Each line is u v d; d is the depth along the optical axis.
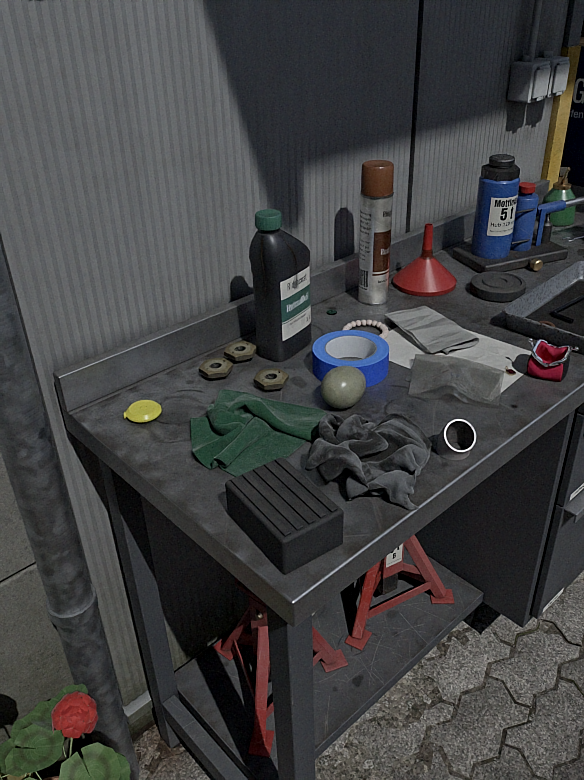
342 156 1.244
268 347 1.099
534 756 1.418
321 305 1.280
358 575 0.771
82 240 0.961
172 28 0.935
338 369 0.968
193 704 1.352
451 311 1.243
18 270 0.915
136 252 1.027
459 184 1.521
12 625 1.172
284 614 0.722
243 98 1.053
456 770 1.400
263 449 0.912
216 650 1.452
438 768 1.405
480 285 1.280
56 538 1.020
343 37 1.142
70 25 0.845
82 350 1.027
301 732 0.926
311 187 1.221
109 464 0.951
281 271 1.027
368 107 1.242
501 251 1.379
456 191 1.520
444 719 1.493
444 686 1.559
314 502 0.750
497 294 1.258
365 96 1.225
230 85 1.030
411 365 1.085
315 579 0.724
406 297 1.298
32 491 0.965
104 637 1.194
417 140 1.368
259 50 1.040
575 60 1.617
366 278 1.249
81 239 0.959
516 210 1.379
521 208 1.371
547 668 1.590
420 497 0.827
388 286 1.273
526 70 1.462
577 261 1.330
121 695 1.395
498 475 1.395
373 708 1.518
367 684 1.378
